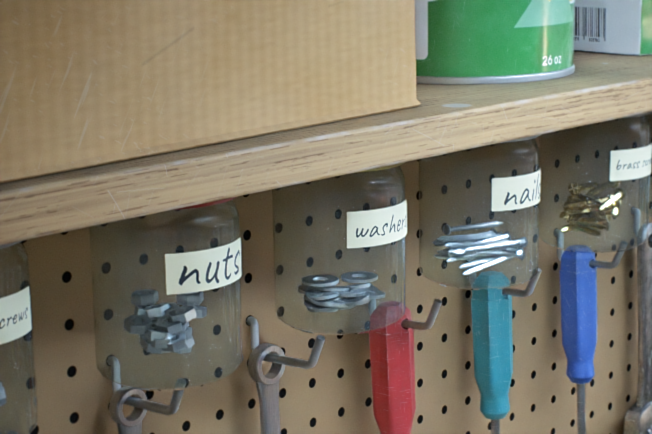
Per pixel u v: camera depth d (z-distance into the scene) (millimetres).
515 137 720
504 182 809
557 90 754
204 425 853
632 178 897
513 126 717
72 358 777
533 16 786
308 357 908
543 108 733
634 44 907
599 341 1144
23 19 522
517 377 1071
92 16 546
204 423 852
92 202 539
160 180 561
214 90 600
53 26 533
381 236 736
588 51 941
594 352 1080
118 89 560
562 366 1111
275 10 622
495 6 777
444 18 779
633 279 1168
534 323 1078
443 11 778
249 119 618
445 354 1007
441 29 781
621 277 1155
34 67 529
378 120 661
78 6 540
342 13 655
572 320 1070
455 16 778
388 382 922
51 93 536
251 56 614
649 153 908
